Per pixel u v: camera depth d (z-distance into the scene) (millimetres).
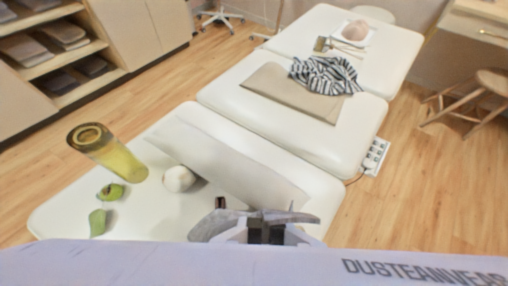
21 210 1108
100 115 1486
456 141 1577
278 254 76
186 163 578
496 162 1493
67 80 1385
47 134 1371
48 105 1294
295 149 729
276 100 828
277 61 986
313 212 600
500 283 65
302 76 880
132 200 582
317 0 1866
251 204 516
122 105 1551
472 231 1209
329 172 703
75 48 1316
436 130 1626
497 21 1123
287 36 1115
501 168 1467
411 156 1472
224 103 815
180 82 1731
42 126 1388
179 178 547
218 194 609
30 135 1358
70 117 1458
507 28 1122
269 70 886
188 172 571
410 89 1883
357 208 1235
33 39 1243
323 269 68
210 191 612
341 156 713
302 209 602
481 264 74
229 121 773
